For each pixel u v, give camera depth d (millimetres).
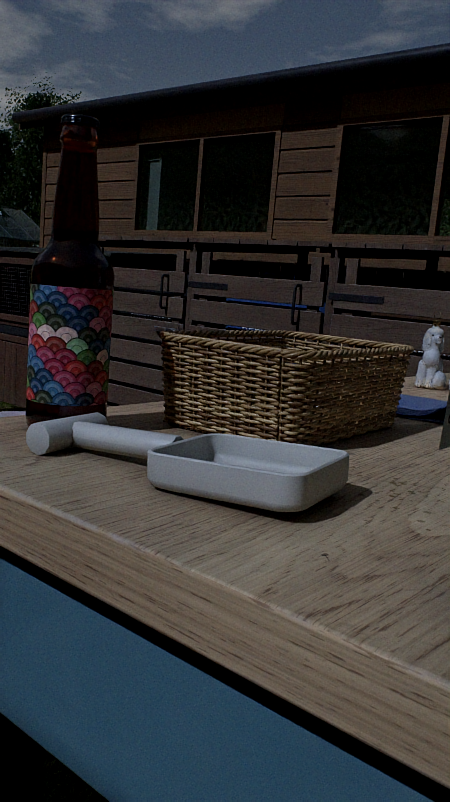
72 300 494
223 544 326
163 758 377
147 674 380
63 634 428
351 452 540
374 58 3155
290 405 506
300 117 3676
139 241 3524
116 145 4616
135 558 316
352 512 390
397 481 465
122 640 392
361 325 2458
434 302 2279
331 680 252
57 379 503
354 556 325
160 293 3037
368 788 294
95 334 507
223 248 2963
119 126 4583
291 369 498
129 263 3963
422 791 278
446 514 401
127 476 424
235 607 279
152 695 379
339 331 2518
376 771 291
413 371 2344
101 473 425
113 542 326
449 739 224
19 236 23743
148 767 385
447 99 3179
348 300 2481
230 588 281
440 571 315
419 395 901
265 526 355
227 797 348
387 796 288
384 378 611
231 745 343
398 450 561
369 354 567
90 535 336
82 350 503
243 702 336
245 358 519
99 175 4741
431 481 473
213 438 460
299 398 503
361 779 296
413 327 2332
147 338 3169
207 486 377
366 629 254
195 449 445
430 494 440
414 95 3278
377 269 3466
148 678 380
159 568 306
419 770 232
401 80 3300
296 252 3501
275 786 327
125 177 4575
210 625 289
